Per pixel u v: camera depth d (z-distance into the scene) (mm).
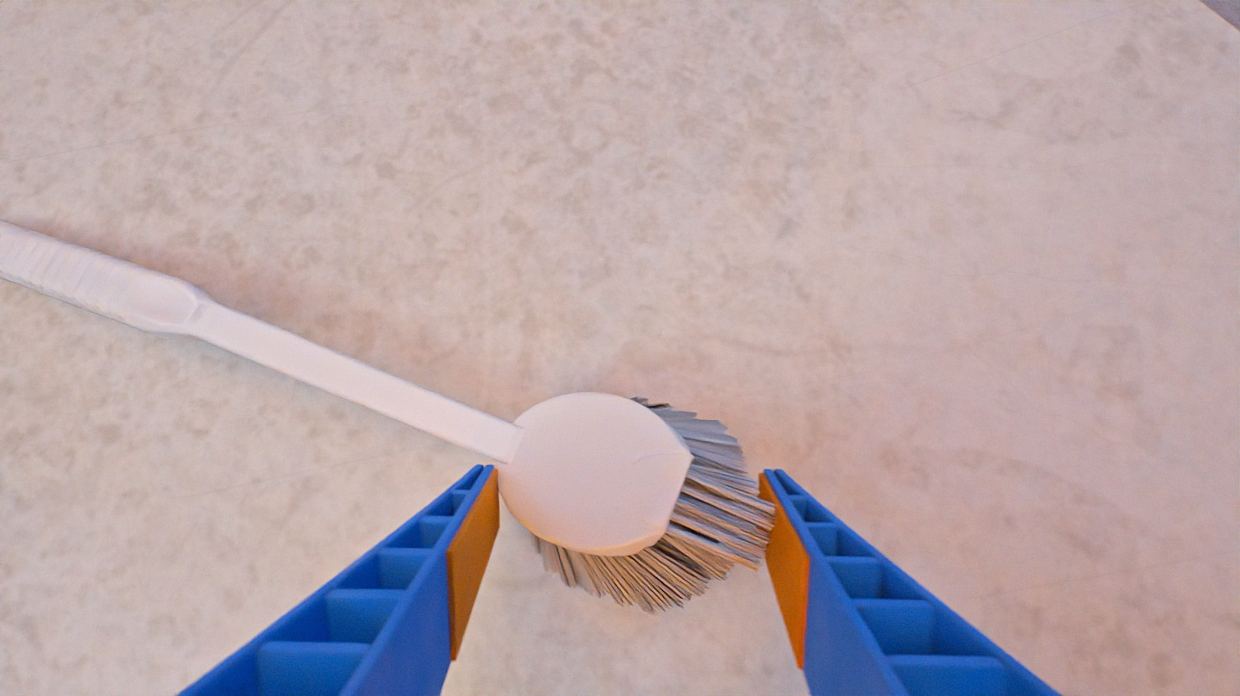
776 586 146
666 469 144
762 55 227
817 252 209
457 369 200
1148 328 202
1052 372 199
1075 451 193
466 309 205
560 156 218
